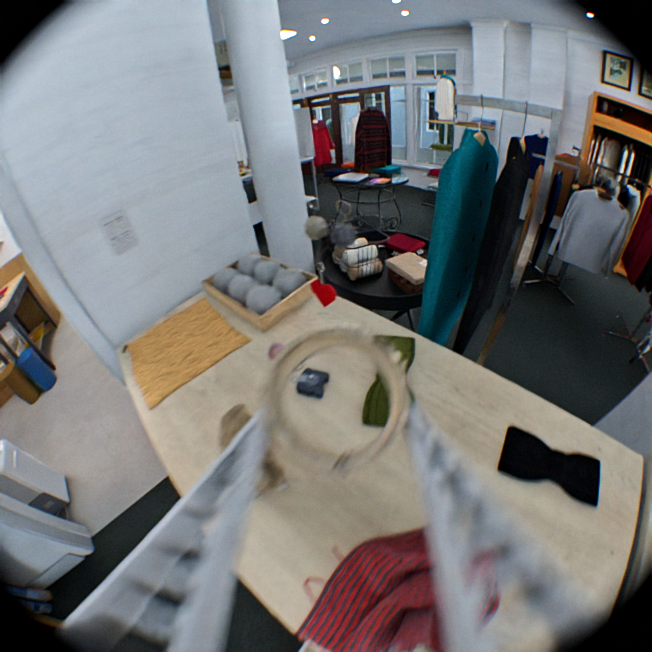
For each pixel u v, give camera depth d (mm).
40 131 310
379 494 362
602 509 233
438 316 674
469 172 439
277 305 662
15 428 1370
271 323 669
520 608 177
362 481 381
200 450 442
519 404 430
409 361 536
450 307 765
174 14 356
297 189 993
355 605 235
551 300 1898
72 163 416
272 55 613
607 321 1601
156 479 1181
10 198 320
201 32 442
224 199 813
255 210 3619
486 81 2370
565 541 225
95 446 1318
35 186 366
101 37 277
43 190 387
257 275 789
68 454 1253
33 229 400
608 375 1243
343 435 447
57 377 1830
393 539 302
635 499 211
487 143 498
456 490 79
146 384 555
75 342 2206
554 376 1360
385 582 240
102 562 775
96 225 542
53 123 325
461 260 628
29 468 829
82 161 434
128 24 299
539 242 1804
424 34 2538
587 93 1549
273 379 122
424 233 3002
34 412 1515
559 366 1405
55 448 1276
